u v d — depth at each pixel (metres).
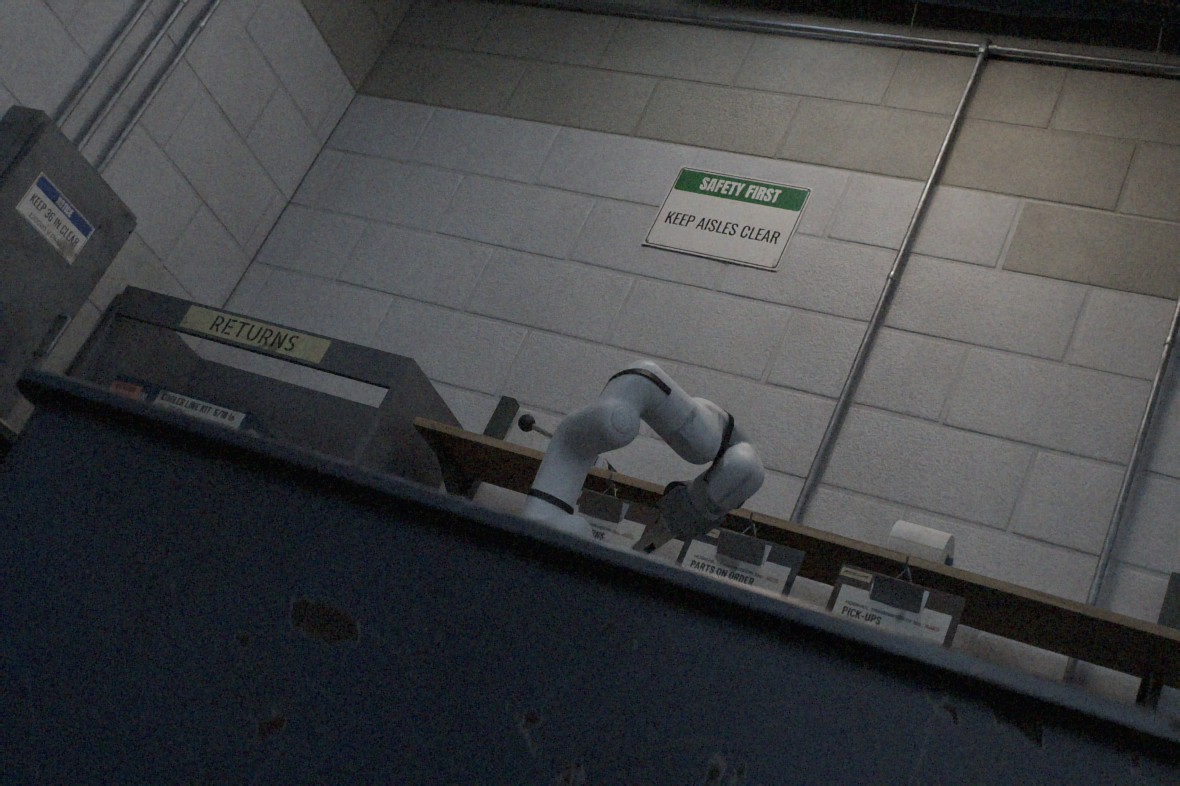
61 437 0.344
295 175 3.918
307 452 0.309
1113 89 3.294
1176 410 2.835
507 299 3.503
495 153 3.781
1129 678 2.592
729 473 2.270
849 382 3.056
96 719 0.301
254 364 3.639
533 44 3.961
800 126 3.515
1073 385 2.930
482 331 3.473
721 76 3.684
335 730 0.282
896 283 3.194
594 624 0.275
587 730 0.265
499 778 0.266
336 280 3.713
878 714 0.250
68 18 3.146
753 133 3.548
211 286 3.724
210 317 3.294
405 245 3.701
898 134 3.412
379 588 0.295
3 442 0.428
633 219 3.518
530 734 0.268
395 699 0.281
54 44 3.125
